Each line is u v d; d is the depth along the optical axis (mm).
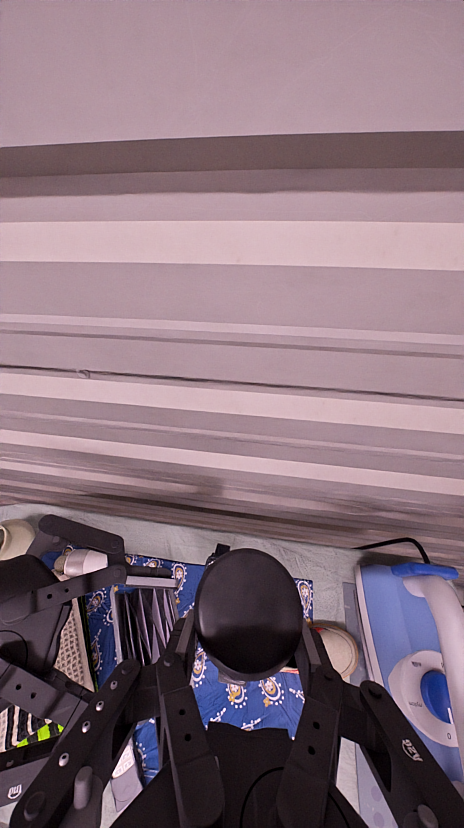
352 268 144
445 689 290
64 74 100
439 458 291
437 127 98
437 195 128
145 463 437
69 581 164
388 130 101
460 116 95
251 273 154
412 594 350
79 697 144
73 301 188
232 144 113
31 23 90
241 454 357
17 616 146
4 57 98
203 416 291
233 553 168
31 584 161
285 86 95
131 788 310
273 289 161
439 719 281
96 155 124
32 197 153
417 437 267
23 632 149
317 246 145
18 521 465
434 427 255
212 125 106
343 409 264
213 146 115
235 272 155
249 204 142
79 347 227
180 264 156
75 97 104
